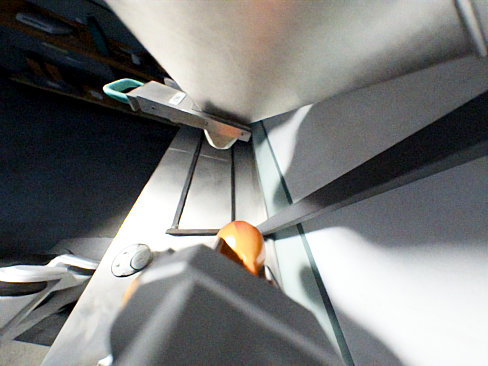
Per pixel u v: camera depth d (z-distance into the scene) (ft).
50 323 1.726
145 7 0.235
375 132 0.687
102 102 4.687
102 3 3.671
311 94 0.381
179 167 1.983
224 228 0.484
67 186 3.174
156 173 1.762
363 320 0.626
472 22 0.182
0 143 3.210
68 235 2.650
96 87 4.388
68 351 0.768
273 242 1.474
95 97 4.544
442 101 0.492
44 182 3.052
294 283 1.097
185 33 0.269
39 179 3.051
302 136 1.274
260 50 0.277
